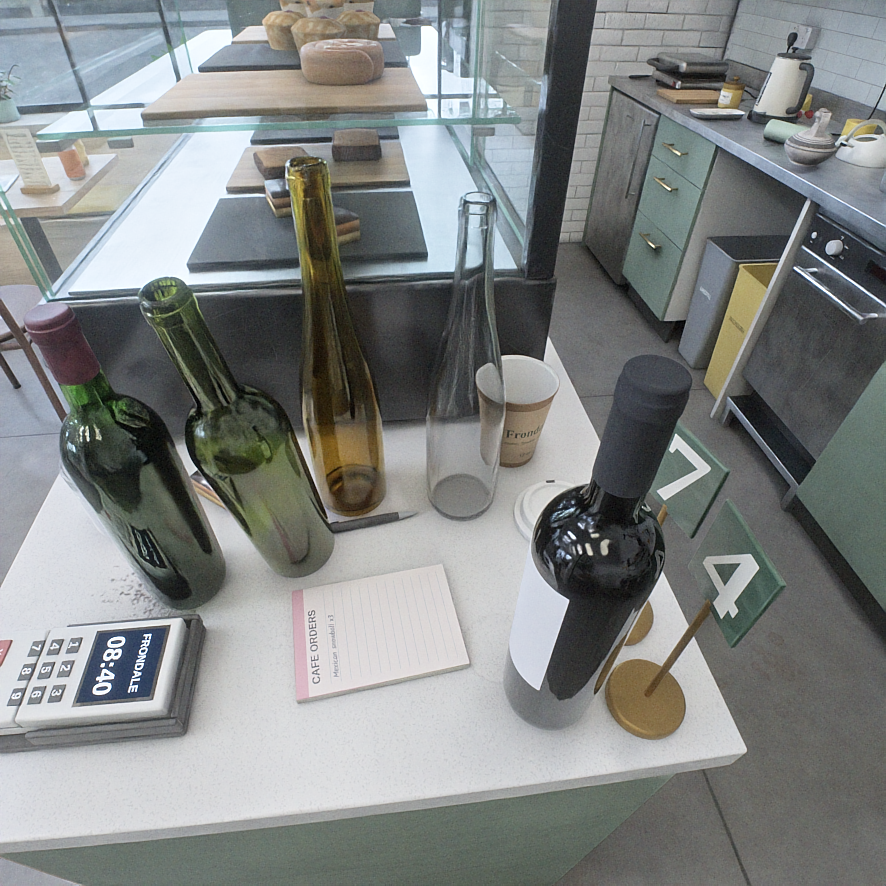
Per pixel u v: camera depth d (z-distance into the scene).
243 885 0.625
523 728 0.434
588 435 0.690
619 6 2.531
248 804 0.393
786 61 1.871
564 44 0.427
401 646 0.476
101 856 0.463
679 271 2.275
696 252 2.220
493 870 0.750
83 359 0.342
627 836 1.132
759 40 2.441
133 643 0.441
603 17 2.554
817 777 1.211
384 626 0.490
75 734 0.401
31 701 0.405
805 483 1.637
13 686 0.414
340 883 0.684
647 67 2.723
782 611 1.521
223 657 0.475
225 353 0.587
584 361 2.410
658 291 2.429
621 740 0.427
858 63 1.948
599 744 0.425
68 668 0.424
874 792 1.185
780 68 1.892
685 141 2.118
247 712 0.441
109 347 0.565
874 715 1.309
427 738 0.428
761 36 2.426
